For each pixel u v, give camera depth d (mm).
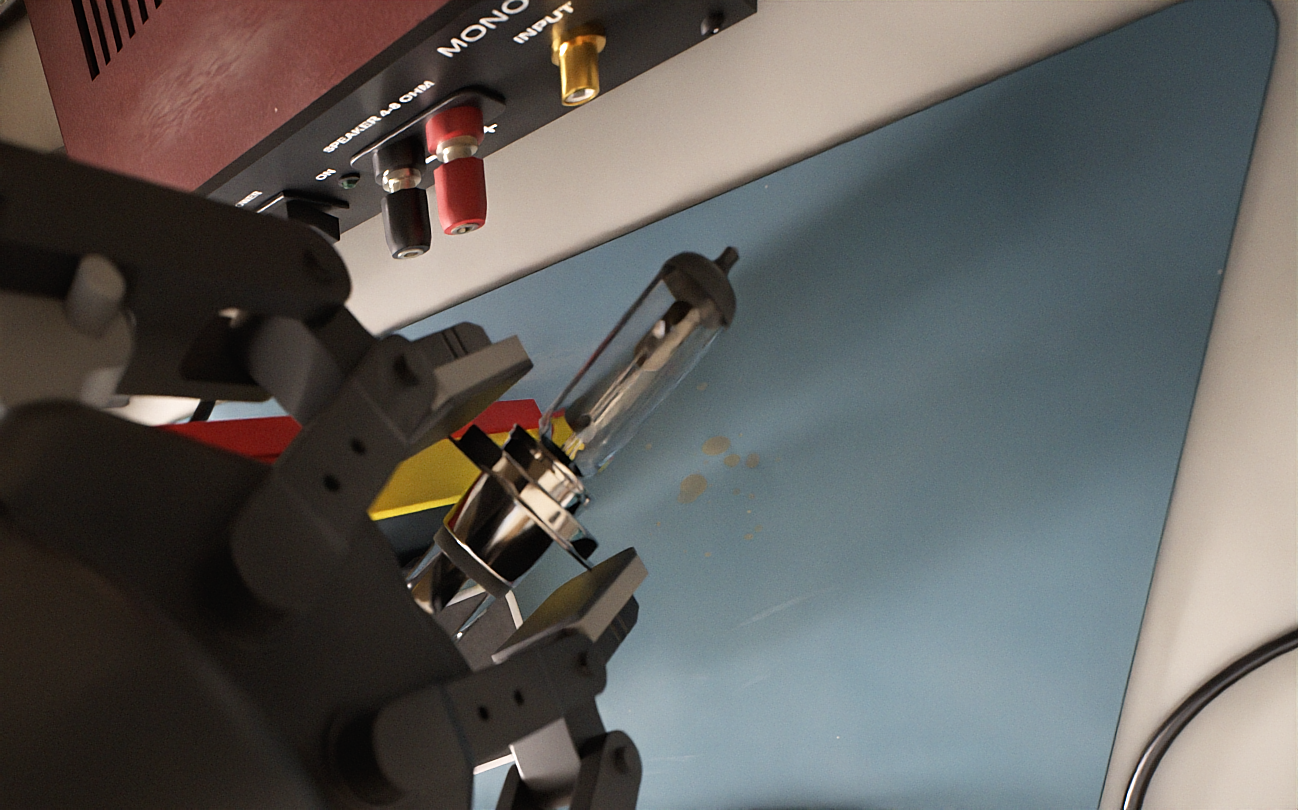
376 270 250
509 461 138
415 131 179
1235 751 160
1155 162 134
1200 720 161
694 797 250
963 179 150
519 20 144
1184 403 143
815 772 220
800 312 177
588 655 128
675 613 228
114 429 79
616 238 196
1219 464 145
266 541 79
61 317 85
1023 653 175
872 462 180
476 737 98
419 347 126
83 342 86
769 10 160
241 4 168
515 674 107
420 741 88
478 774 315
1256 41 122
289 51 165
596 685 130
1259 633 150
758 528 203
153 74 192
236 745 50
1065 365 151
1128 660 164
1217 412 142
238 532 76
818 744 216
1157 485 150
